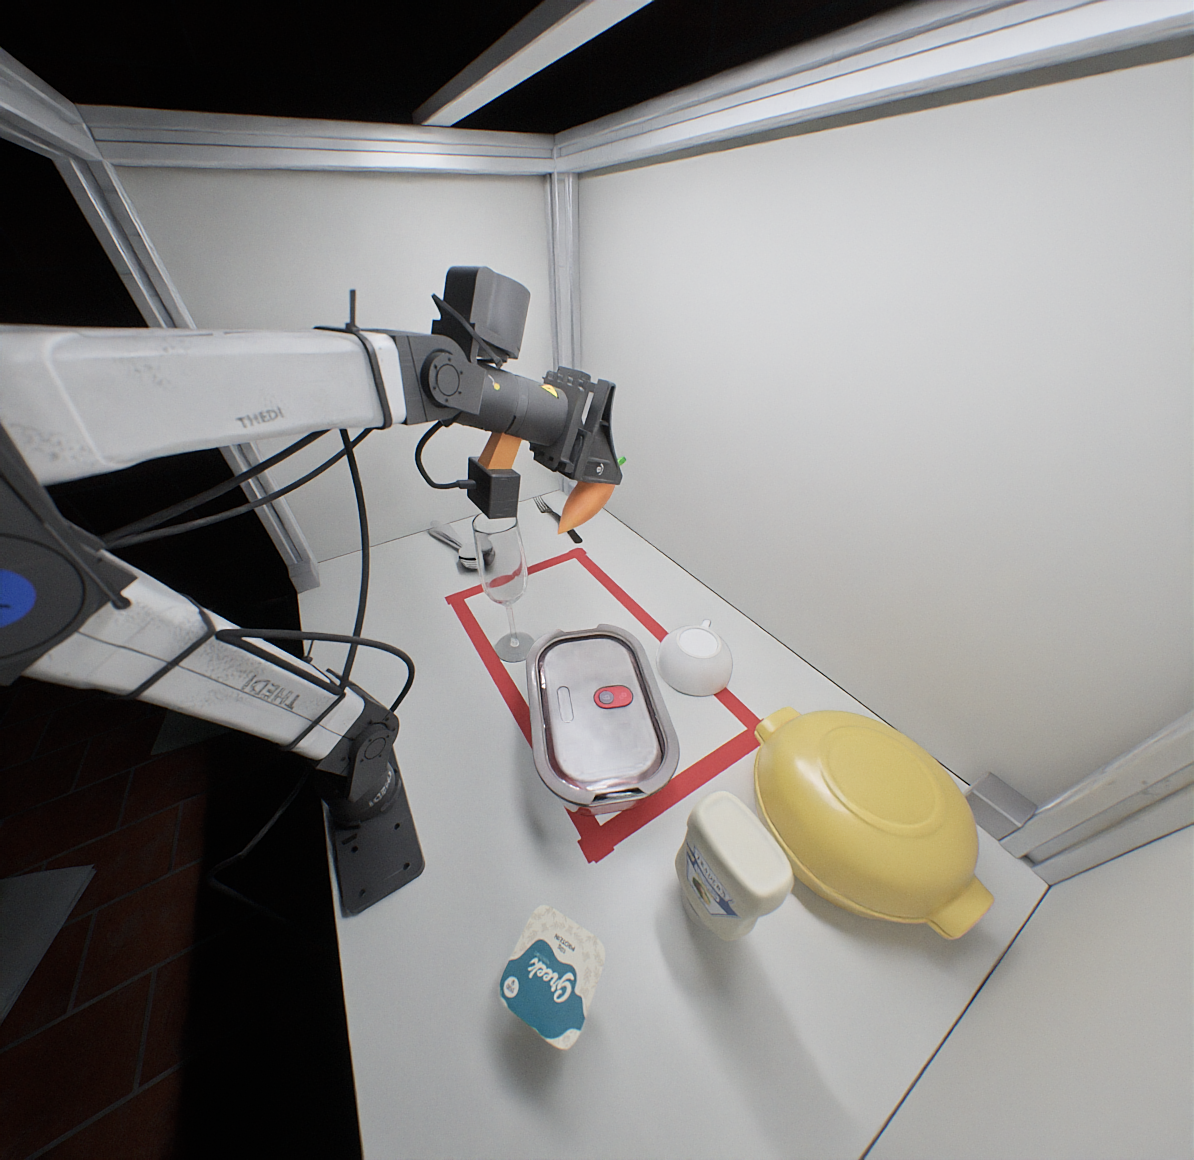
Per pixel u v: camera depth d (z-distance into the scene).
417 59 1.351
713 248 0.487
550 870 0.395
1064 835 0.360
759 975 0.336
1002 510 0.346
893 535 0.425
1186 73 0.222
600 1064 0.302
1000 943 0.346
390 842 0.408
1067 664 0.344
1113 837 0.325
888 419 0.394
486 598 0.695
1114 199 0.253
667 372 0.615
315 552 0.775
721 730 0.500
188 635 0.239
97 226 0.440
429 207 0.597
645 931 0.359
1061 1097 0.194
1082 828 0.347
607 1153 0.273
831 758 0.372
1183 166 0.232
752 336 0.482
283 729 0.310
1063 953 0.281
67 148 0.366
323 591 0.722
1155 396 0.264
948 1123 0.236
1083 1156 0.165
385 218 0.580
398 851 0.402
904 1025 0.312
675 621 0.642
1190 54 0.220
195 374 0.206
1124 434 0.280
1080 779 0.362
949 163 0.306
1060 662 0.347
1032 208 0.281
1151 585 0.292
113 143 0.419
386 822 0.422
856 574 0.472
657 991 0.330
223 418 0.220
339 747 0.350
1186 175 0.232
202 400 0.211
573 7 0.271
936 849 0.321
